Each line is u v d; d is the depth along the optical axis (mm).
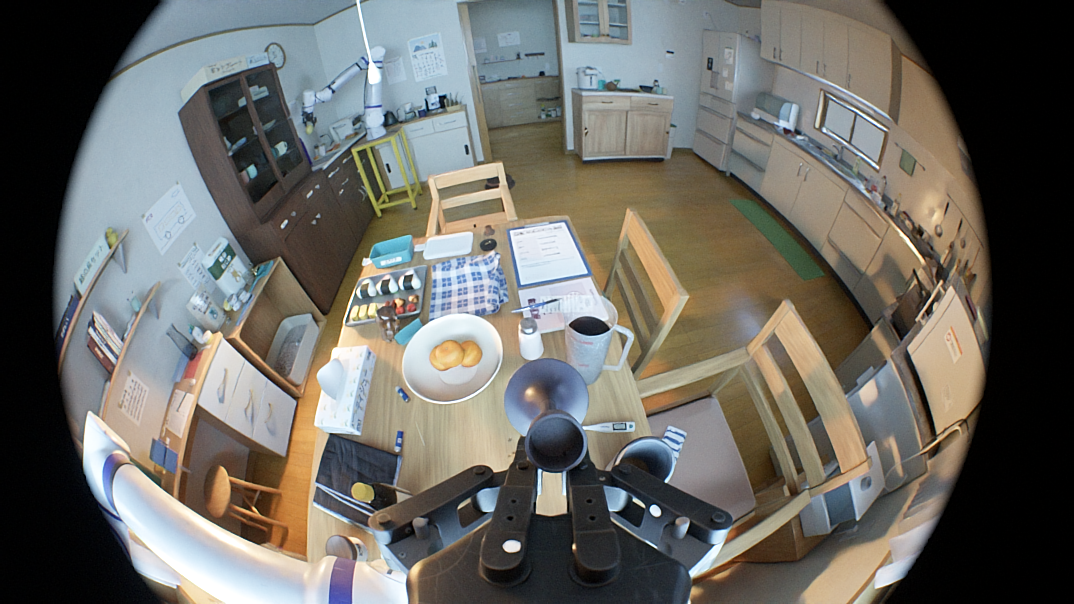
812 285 1561
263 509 904
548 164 3140
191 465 608
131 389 352
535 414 339
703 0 1677
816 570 215
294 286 1548
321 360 1601
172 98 415
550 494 480
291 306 1668
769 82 1872
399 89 2480
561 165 3092
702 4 1727
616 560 54
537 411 326
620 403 590
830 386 385
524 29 3452
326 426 552
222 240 1064
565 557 65
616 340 699
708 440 712
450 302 829
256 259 1404
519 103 4257
